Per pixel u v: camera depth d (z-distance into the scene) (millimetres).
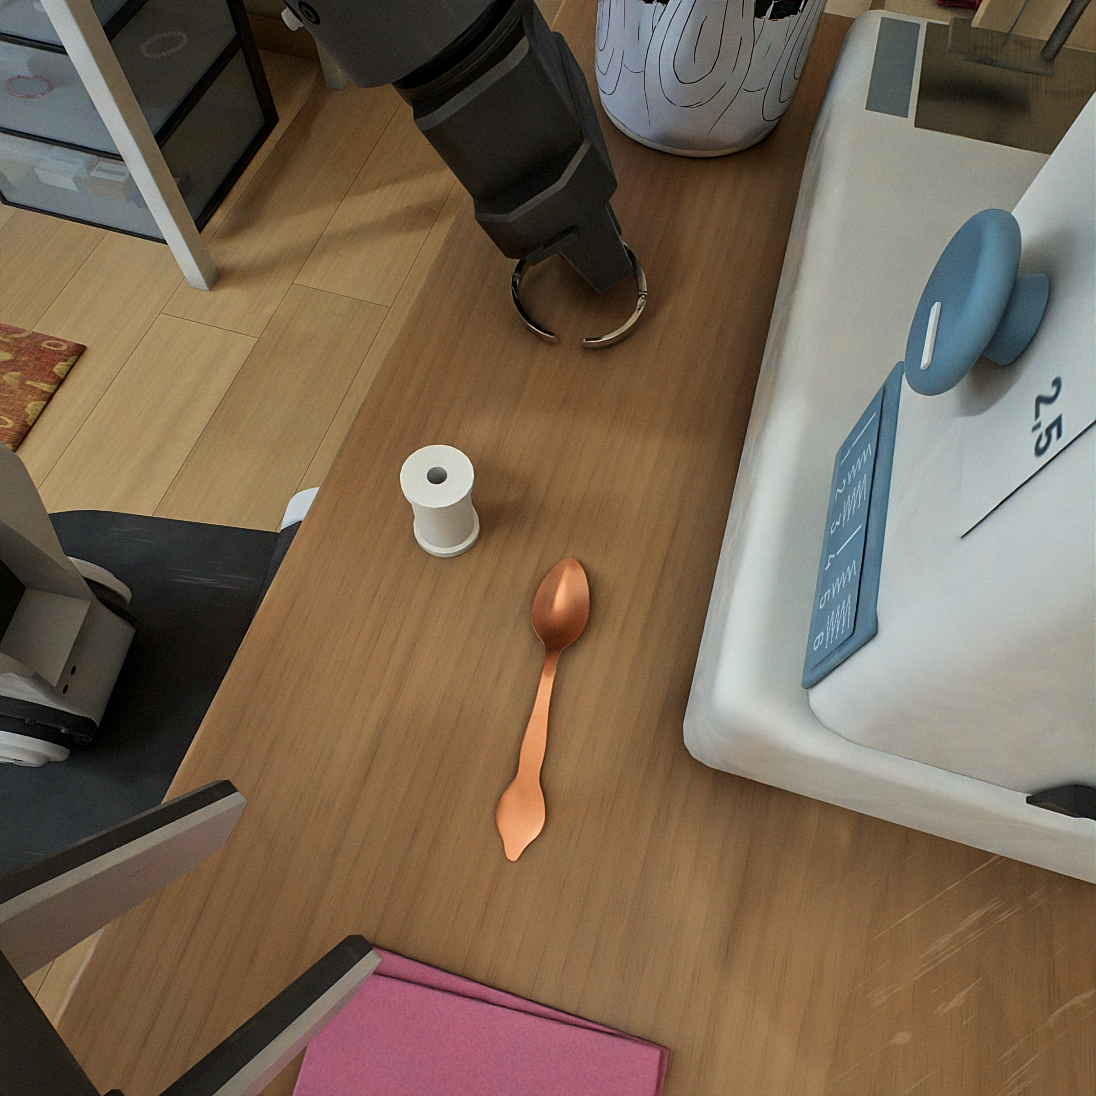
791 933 261
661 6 366
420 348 369
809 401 268
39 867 138
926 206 313
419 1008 244
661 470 342
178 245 1270
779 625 230
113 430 1224
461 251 398
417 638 304
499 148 287
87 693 732
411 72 262
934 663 151
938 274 140
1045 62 337
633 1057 239
